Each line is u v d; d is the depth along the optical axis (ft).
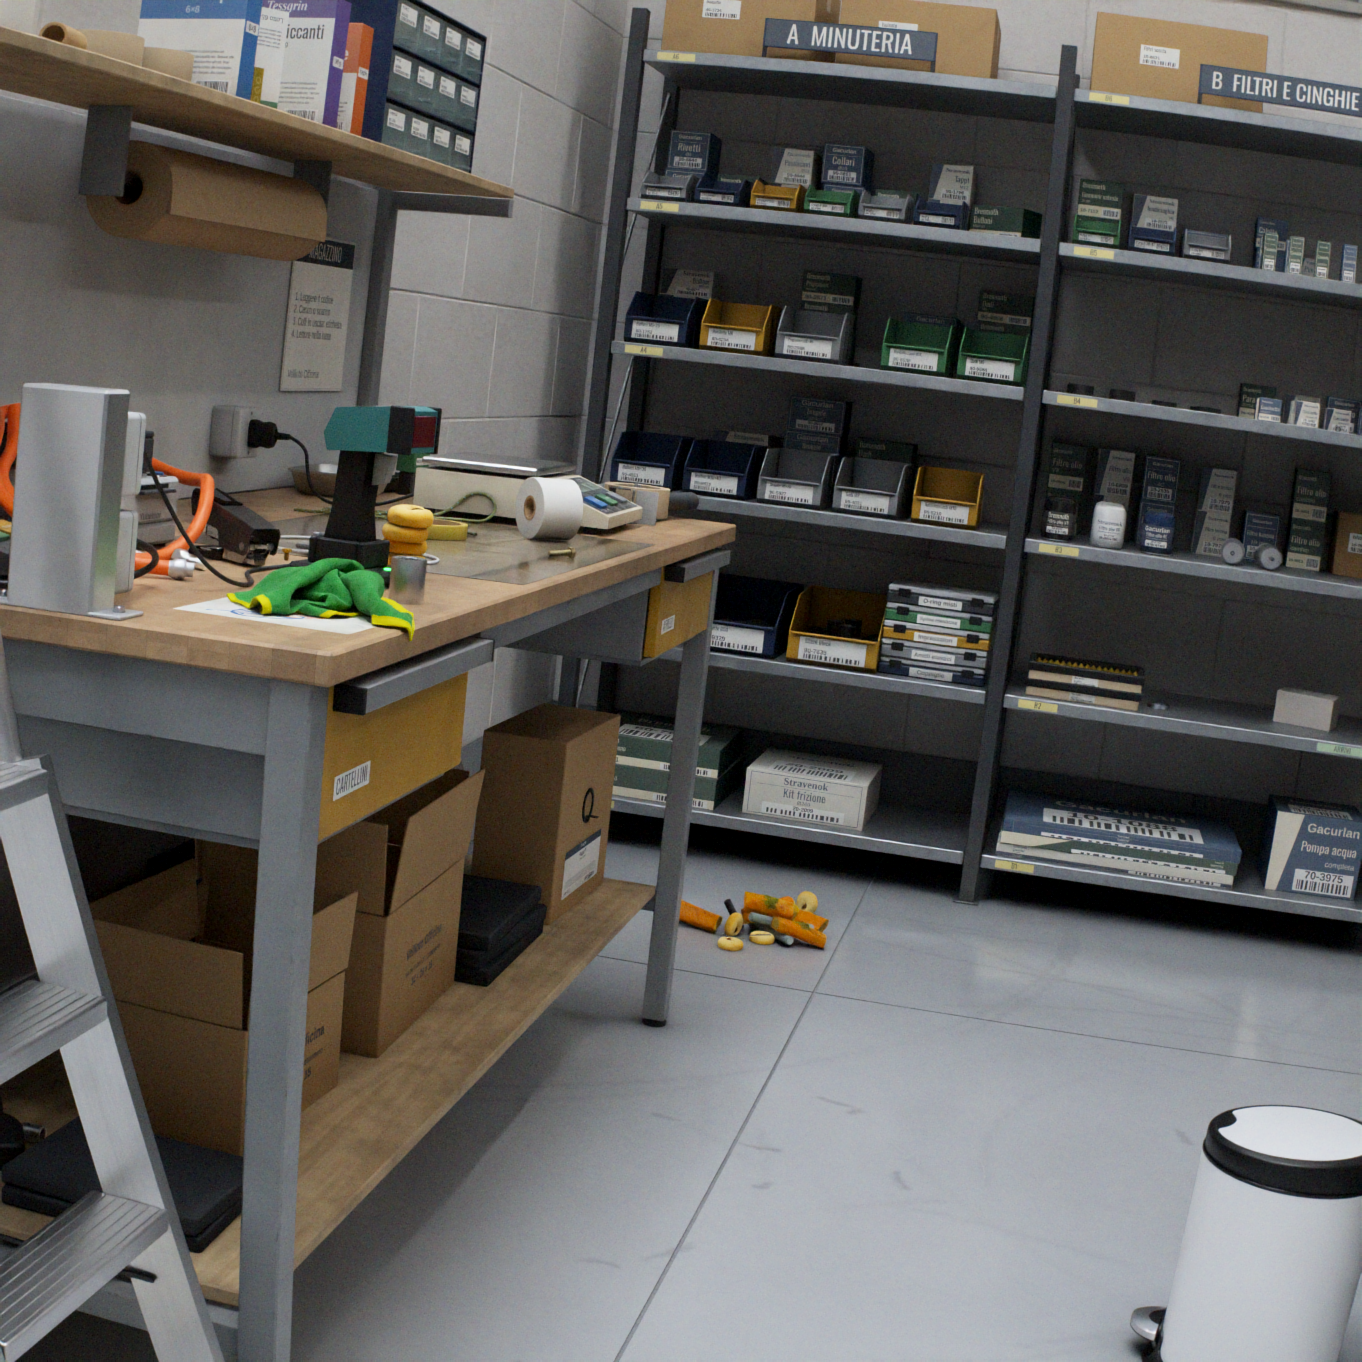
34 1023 5.081
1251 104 13.696
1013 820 14.755
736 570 16.394
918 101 14.960
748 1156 9.597
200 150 8.774
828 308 15.431
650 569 9.016
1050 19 15.130
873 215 14.313
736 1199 9.066
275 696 5.410
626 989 12.000
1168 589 15.606
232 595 6.069
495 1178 9.012
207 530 7.150
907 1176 9.525
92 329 8.097
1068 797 15.821
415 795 9.038
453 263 12.771
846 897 14.672
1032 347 14.141
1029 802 15.426
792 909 13.323
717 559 10.461
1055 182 13.920
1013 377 14.312
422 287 12.272
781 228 14.879
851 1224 8.901
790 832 15.084
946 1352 7.706
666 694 16.681
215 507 7.036
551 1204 8.796
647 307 15.474
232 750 5.592
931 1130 10.168
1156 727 14.332
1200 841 14.635
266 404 10.006
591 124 15.417
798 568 16.272
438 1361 7.234
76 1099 5.483
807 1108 10.325
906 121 15.526
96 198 7.643
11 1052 4.867
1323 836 14.407
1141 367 15.393
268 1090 5.597
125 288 8.320
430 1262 8.069
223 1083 6.878
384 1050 8.144
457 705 6.715
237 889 7.735
